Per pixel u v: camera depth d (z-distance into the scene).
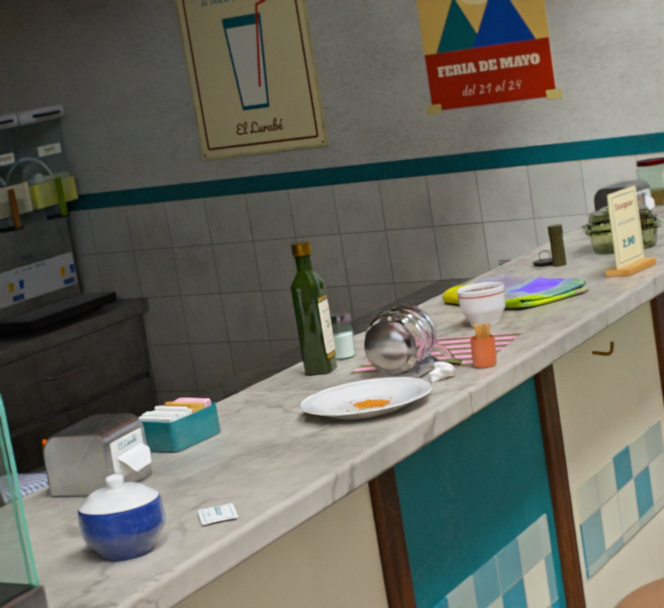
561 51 4.006
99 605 1.616
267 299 4.653
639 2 3.872
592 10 3.939
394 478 2.400
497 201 4.191
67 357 4.615
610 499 3.118
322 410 2.255
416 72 4.232
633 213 3.004
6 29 4.937
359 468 2.012
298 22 4.378
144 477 2.078
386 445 2.072
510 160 4.142
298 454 2.074
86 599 1.641
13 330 4.554
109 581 1.686
